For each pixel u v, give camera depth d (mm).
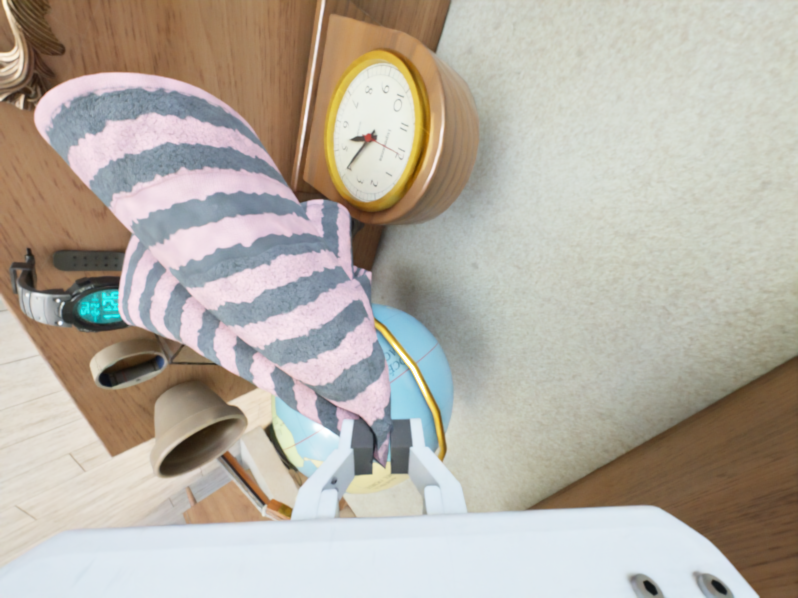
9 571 69
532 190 349
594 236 319
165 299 168
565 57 295
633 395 336
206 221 118
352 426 125
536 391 417
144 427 419
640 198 285
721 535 189
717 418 268
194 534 78
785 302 242
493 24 330
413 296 533
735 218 248
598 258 322
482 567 74
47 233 227
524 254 376
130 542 76
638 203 287
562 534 81
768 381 249
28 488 1171
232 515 1939
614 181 295
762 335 256
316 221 209
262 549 75
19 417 988
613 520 85
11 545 1281
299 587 69
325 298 133
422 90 208
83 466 1296
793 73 211
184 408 380
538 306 382
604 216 309
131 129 111
